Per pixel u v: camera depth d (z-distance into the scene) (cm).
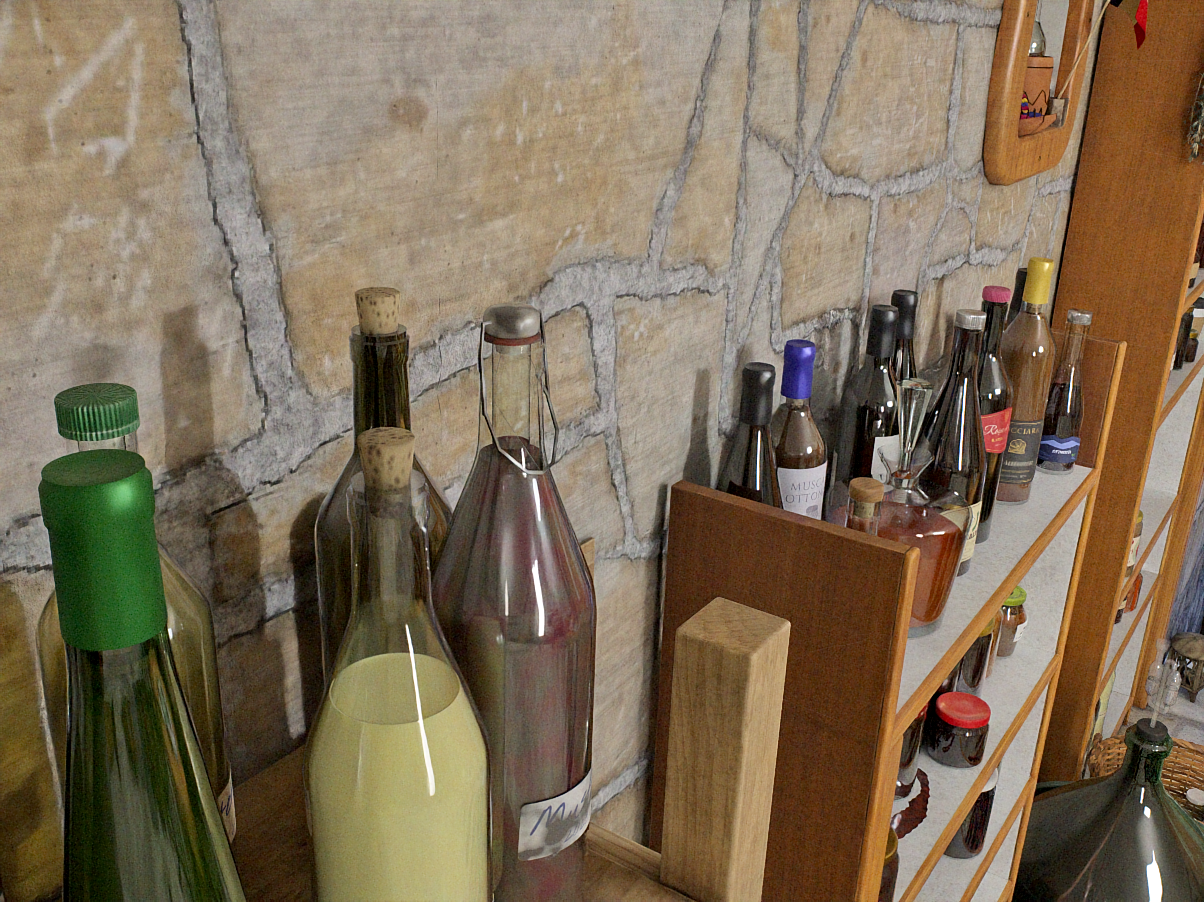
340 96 68.6
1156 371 221.9
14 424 56.5
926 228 158.2
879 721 106.5
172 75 59.4
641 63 93.4
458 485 86.7
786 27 111.9
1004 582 136.1
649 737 124.1
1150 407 224.3
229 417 67.5
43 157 54.5
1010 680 173.8
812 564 105.6
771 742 63.5
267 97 64.3
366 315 58.4
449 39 75.0
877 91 134.0
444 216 78.5
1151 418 224.8
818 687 109.1
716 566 111.6
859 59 127.7
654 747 126.0
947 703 154.3
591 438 101.0
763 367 110.9
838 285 137.8
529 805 56.9
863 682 106.2
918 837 140.9
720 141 106.7
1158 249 215.5
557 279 90.9
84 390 49.3
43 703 61.6
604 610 109.6
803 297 130.1
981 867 169.6
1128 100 211.1
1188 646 330.4
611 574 109.0
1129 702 314.3
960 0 150.2
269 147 65.3
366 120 70.8
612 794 120.1
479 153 79.8
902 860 137.1
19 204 54.1
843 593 104.6
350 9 67.7
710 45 102.0
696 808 63.3
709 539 111.1
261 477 70.7
